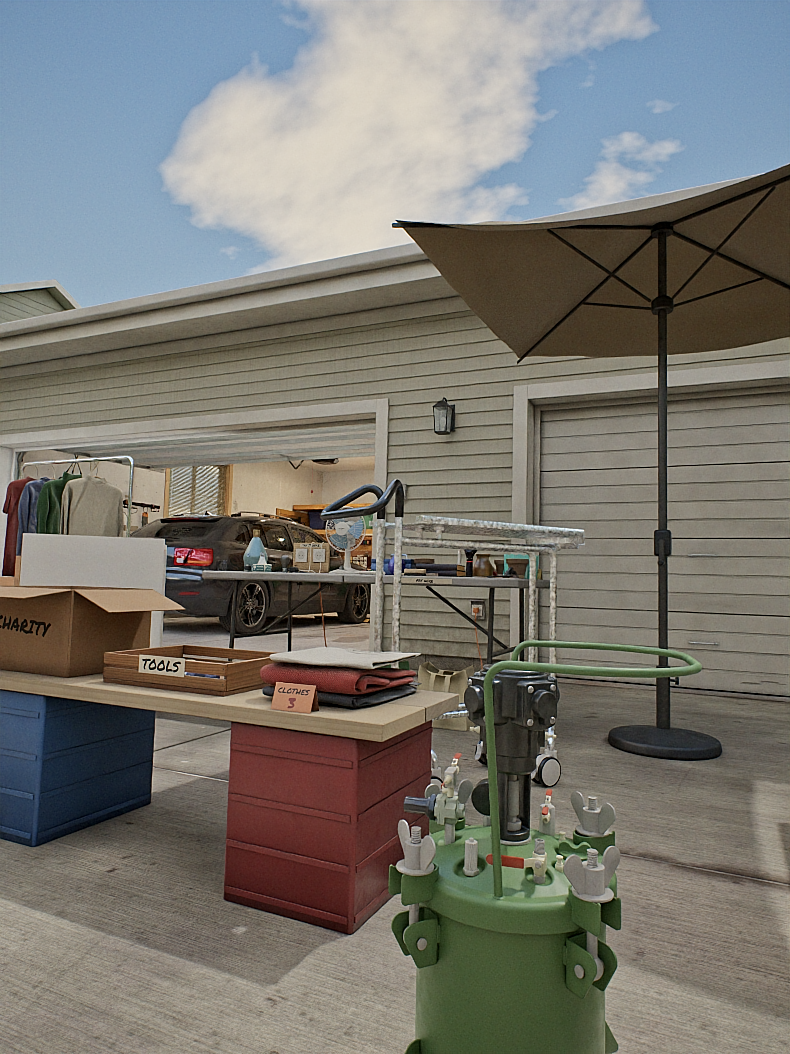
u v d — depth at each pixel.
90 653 1.961
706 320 3.834
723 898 1.628
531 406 5.464
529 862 0.824
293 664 1.637
